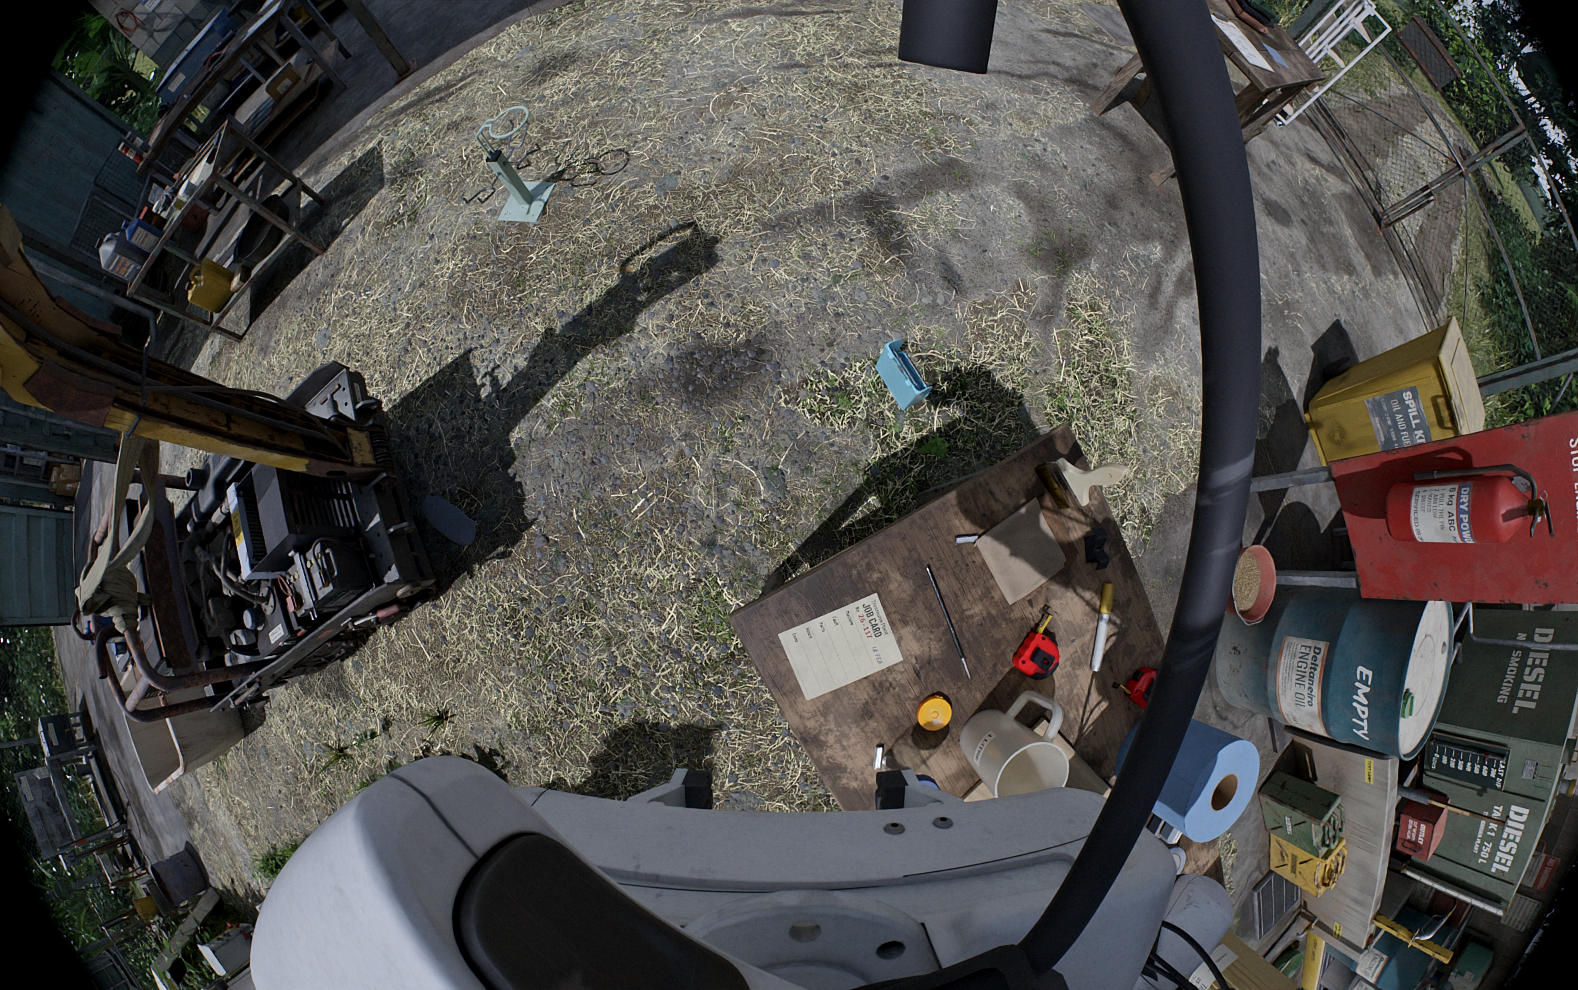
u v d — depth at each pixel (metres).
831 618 0.678
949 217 1.670
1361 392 1.263
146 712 0.531
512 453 1.530
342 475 0.978
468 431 1.534
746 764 1.456
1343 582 1.017
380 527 1.060
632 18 1.773
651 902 0.089
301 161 1.665
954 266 1.648
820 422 1.574
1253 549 1.353
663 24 1.767
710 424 1.564
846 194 1.663
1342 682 0.893
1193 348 1.658
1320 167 1.907
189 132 1.550
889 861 0.107
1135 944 0.066
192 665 0.648
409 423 1.531
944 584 0.689
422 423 1.536
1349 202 1.896
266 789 1.310
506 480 1.521
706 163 1.668
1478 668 0.707
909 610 0.684
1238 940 0.463
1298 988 0.266
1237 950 0.434
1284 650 1.179
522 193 1.561
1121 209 1.716
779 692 0.667
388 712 1.412
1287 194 1.827
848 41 1.772
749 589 1.515
